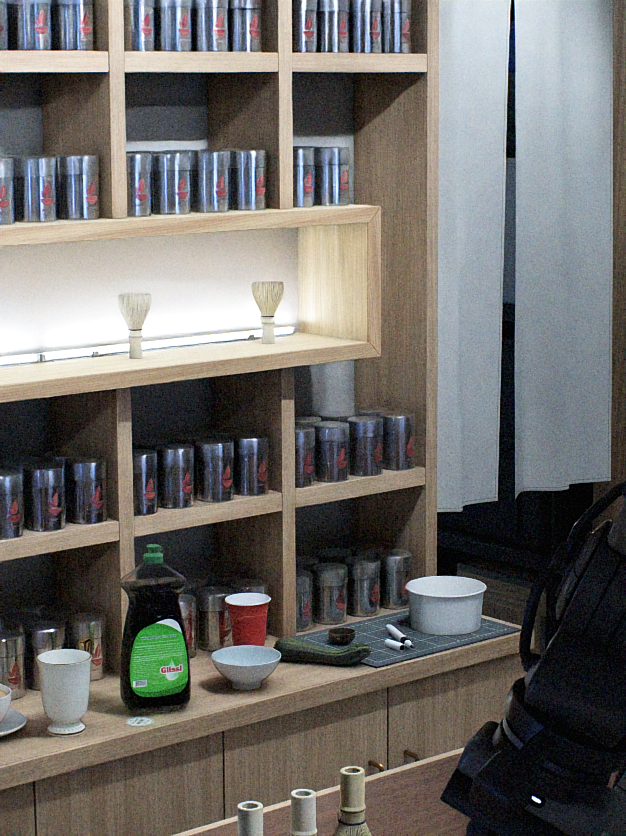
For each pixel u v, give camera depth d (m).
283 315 3.653
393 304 3.750
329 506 3.864
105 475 3.271
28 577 3.430
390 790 2.133
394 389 3.775
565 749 0.980
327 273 3.597
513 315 4.558
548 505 4.616
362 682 3.344
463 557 5.429
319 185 3.515
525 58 3.963
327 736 3.329
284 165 3.417
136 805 3.083
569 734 0.985
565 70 4.041
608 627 0.964
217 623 3.471
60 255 3.322
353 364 3.858
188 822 3.156
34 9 3.068
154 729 3.067
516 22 3.920
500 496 4.714
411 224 3.686
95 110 3.204
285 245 3.636
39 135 3.333
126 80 3.433
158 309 3.468
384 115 3.710
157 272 3.456
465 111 3.874
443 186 3.839
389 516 3.828
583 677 0.978
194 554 3.662
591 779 0.994
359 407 3.789
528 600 1.002
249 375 3.544
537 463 4.126
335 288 3.585
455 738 3.532
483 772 0.939
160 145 3.497
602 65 4.080
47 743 2.995
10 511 3.150
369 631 3.591
